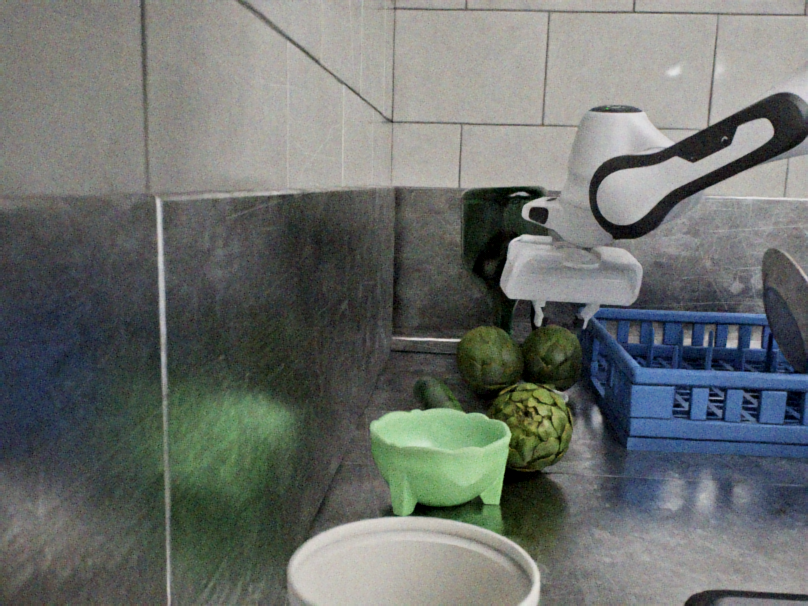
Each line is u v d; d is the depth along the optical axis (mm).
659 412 983
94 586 297
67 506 274
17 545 244
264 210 524
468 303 1603
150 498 348
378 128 1337
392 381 1299
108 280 298
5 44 262
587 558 700
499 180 1575
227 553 471
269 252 542
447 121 1561
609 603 625
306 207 660
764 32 1495
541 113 1547
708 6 1493
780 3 1484
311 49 758
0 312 229
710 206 1538
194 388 400
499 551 412
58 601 270
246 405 499
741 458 974
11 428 238
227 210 443
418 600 433
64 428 270
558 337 1217
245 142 547
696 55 1510
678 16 1500
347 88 986
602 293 1191
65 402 270
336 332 845
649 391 979
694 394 976
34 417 250
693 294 1570
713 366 1424
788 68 1503
